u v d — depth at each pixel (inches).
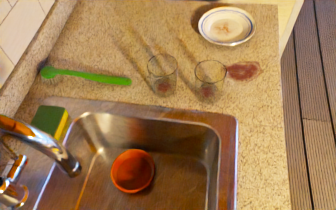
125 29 37.33
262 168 25.86
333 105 71.01
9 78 29.71
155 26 37.38
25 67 31.33
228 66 32.83
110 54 34.92
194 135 30.33
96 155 34.74
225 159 26.36
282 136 27.54
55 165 27.15
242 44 34.69
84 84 32.44
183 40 35.66
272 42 34.56
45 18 34.79
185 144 32.04
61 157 15.73
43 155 27.61
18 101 30.81
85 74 31.68
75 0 40.37
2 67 28.87
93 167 33.94
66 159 16.08
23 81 31.24
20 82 30.80
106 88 31.96
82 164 32.15
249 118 28.82
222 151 26.82
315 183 60.74
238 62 33.08
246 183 25.17
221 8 37.50
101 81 31.76
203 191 31.66
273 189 24.80
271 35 35.23
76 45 36.05
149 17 38.42
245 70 32.35
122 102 30.76
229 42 34.25
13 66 30.30
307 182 60.88
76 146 30.55
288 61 79.64
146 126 30.55
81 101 30.89
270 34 35.33
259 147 27.00
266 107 29.46
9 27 29.32
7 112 29.45
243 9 38.23
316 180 61.04
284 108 71.19
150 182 31.50
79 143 31.11
